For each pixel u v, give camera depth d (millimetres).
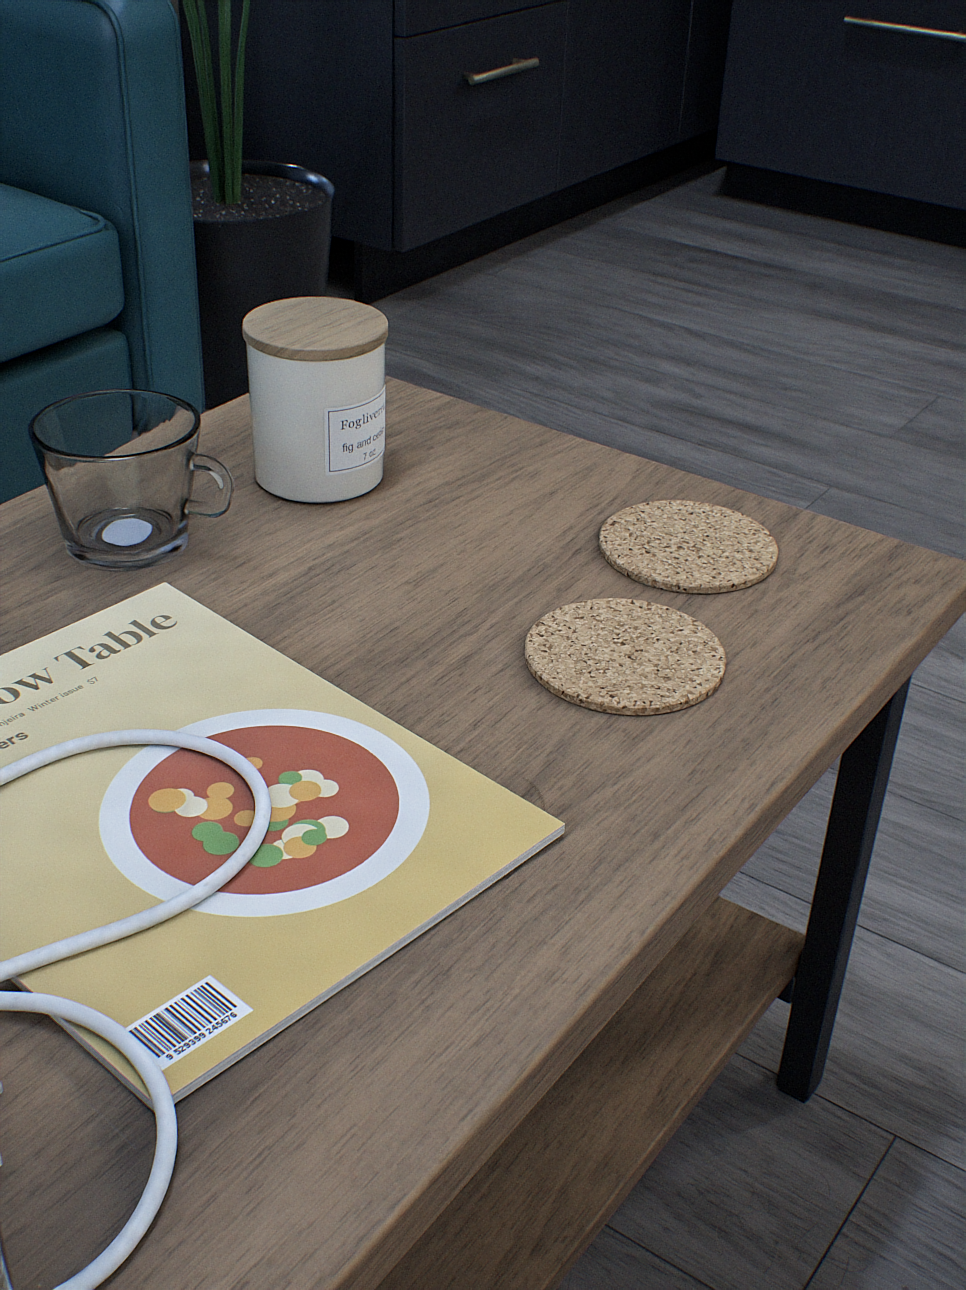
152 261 1410
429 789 661
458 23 2197
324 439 871
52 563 827
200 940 580
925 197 2648
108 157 1360
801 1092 1059
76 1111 516
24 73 1370
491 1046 547
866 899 1247
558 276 2510
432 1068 537
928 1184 1011
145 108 1340
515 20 2307
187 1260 470
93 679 724
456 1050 545
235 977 564
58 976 561
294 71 2243
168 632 760
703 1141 1035
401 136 2183
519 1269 804
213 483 914
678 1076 919
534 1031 554
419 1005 562
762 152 2787
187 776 665
